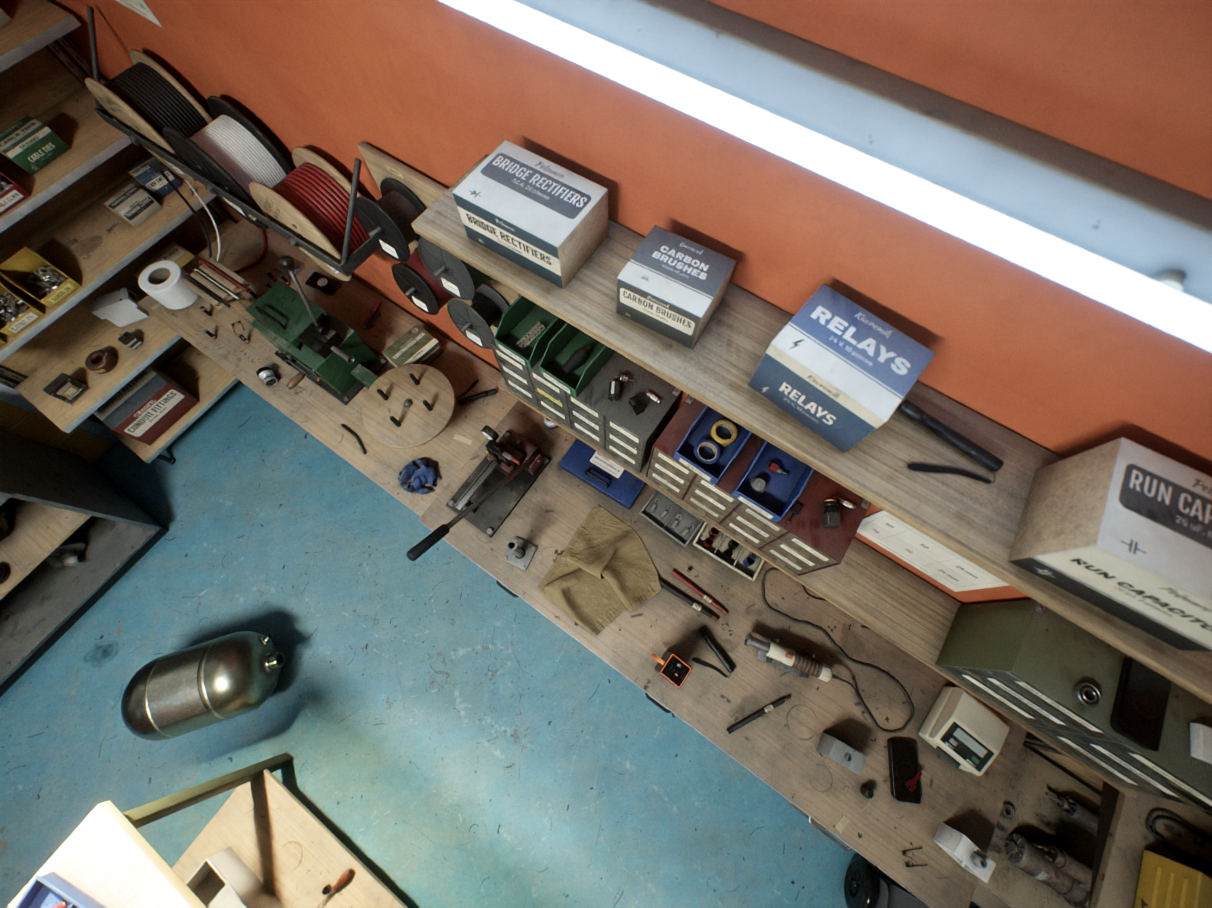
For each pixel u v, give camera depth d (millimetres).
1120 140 393
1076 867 1363
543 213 705
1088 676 903
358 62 889
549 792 2040
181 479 2535
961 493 647
